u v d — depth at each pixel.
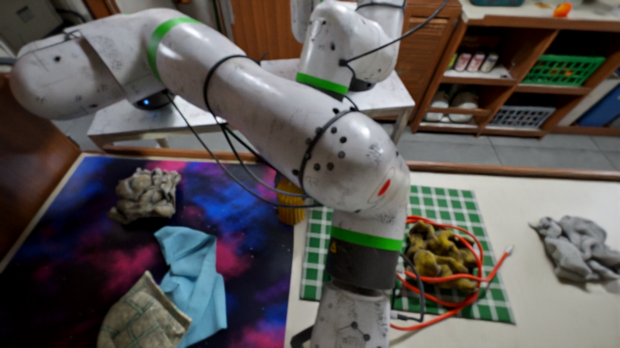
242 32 1.494
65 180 0.705
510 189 0.723
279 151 0.270
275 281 0.565
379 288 0.331
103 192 0.685
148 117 0.848
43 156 0.667
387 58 0.529
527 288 0.569
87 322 0.511
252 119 0.292
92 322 0.511
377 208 0.304
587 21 1.376
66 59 0.381
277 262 0.589
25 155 0.625
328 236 0.626
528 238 0.638
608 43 1.627
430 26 1.523
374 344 0.337
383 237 0.335
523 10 1.472
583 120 2.087
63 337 0.496
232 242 0.614
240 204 0.674
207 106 0.359
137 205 0.616
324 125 0.243
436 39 1.588
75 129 2.051
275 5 1.374
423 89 1.862
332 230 0.372
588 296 0.563
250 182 0.715
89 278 0.559
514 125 2.067
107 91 0.419
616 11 1.457
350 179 0.224
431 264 0.535
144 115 0.853
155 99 0.854
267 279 0.567
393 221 0.341
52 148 0.689
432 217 0.663
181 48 0.366
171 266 0.560
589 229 0.638
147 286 0.536
